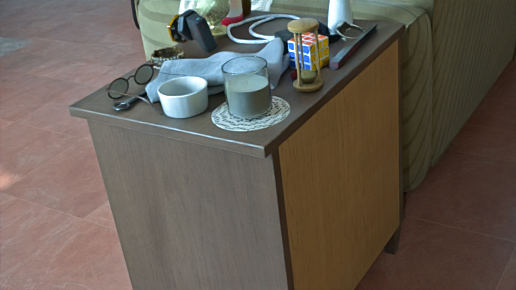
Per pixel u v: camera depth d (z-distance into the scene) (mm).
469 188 1997
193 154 1202
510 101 2449
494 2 2060
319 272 1354
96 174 2314
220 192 1213
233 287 1331
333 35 1413
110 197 1407
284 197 1166
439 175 2076
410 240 1815
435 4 1655
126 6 4052
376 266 1737
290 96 1228
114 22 3800
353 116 1352
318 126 1226
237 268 1294
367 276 1708
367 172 1474
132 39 3510
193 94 1175
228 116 1182
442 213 1904
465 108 2038
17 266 1906
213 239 1290
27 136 2635
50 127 2684
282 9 1717
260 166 1127
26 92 3033
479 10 1938
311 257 1308
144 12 1956
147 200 1343
